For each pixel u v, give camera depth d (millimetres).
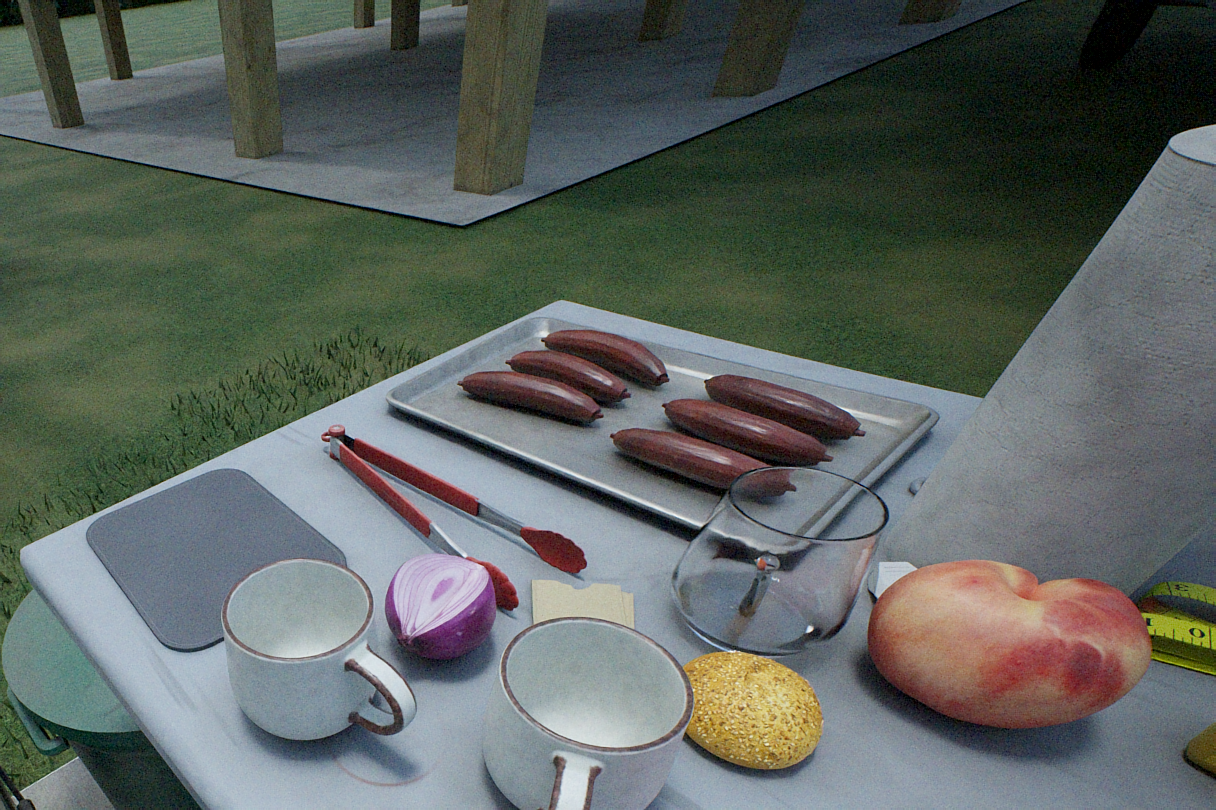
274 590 422
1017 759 361
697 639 441
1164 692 380
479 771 389
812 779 363
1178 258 318
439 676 442
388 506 583
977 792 350
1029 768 356
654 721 349
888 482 533
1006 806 344
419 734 412
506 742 330
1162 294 325
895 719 384
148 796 1008
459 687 434
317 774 399
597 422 642
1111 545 381
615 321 801
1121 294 338
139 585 536
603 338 701
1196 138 327
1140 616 330
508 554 522
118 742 846
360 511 582
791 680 367
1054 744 365
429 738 409
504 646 455
